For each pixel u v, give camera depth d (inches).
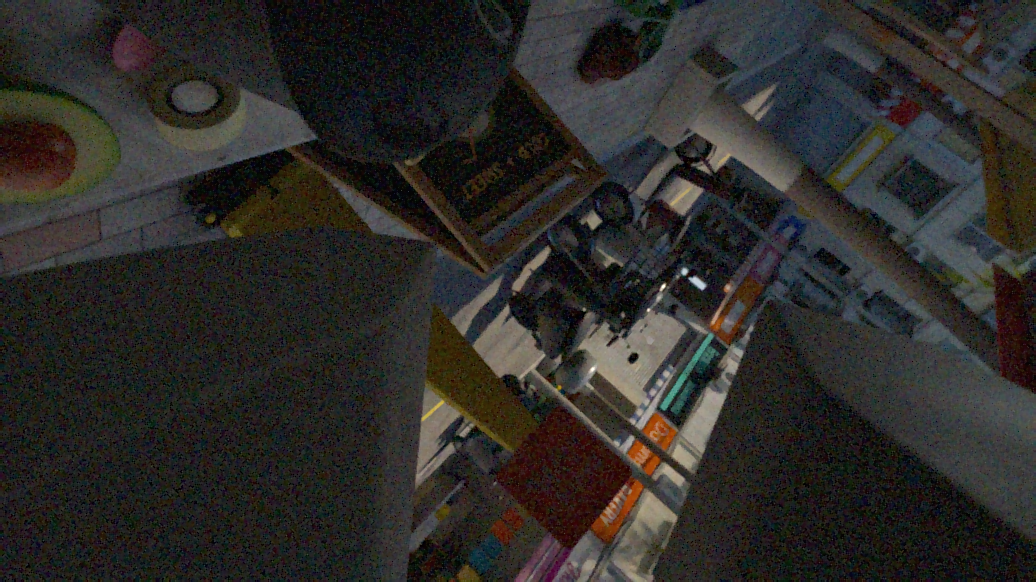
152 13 8.21
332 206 62.52
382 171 54.76
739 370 2.42
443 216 46.24
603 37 115.02
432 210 51.73
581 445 60.17
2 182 11.82
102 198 16.30
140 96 15.08
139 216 57.91
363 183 53.00
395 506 2.07
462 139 50.11
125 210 56.10
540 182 51.76
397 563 2.53
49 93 11.70
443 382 59.12
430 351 59.76
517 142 52.67
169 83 14.98
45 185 12.22
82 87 13.78
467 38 7.82
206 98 15.69
